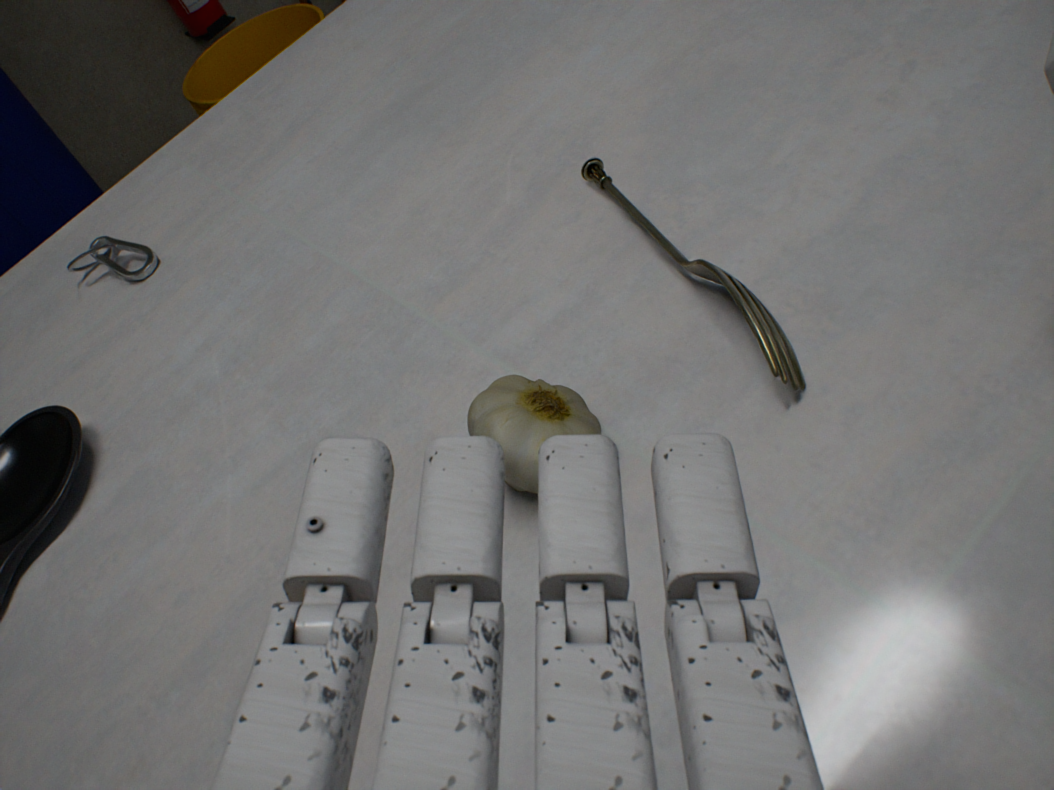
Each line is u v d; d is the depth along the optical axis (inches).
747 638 4.77
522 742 10.24
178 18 79.33
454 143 18.66
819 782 3.94
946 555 9.82
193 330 17.86
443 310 15.46
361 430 14.36
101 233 21.98
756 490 11.16
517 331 14.47
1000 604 9.30
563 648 4.58
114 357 18.30
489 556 5.12
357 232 17.91
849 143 14.40
